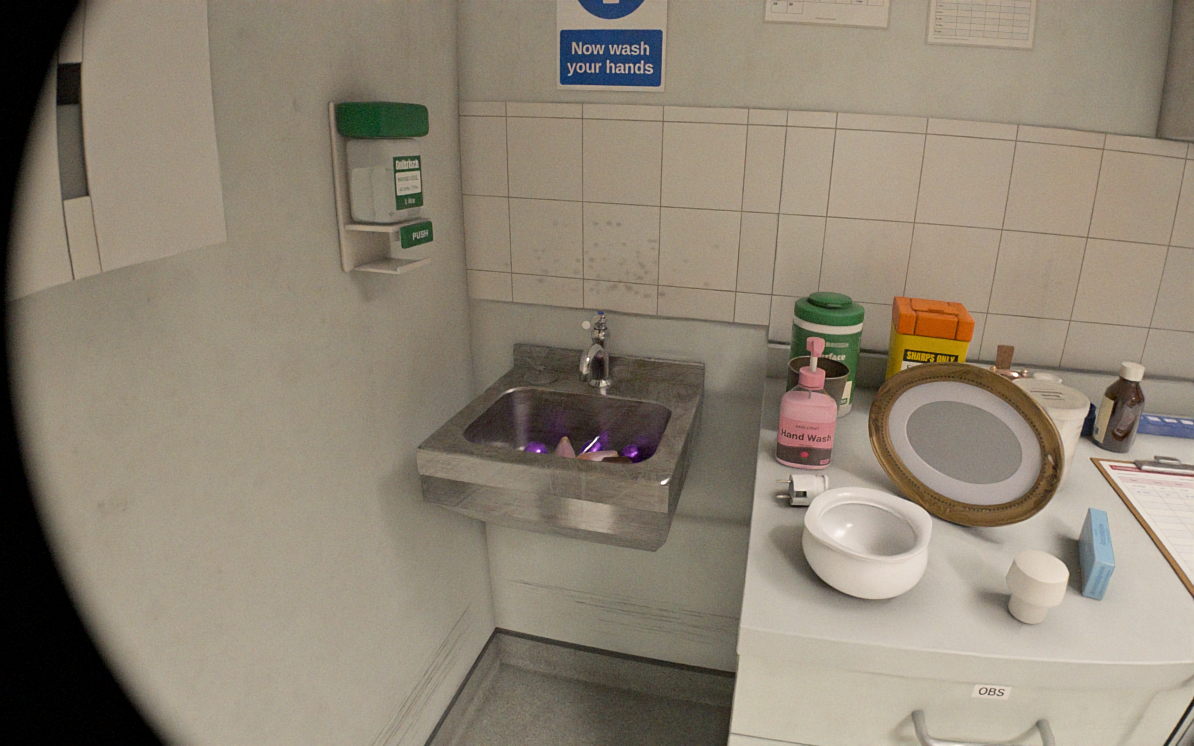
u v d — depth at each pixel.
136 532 0.526
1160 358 0.983
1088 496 0.728
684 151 1.038
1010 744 0.534
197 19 0.442
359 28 0.802
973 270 1.005
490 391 1.085
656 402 1.077
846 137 0.984
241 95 0.623
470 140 1.102
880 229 1.015
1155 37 0.854
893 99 0.960
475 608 1.328
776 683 0.558
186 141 0.452
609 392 1.105
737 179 1.035
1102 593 0.540
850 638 0.508
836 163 0.998
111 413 0.500
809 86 0.978
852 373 0.920
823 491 0.690
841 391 0.836
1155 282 0.951
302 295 0.756
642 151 1.051
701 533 1.256
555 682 1.417
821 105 0.983
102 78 0.366
